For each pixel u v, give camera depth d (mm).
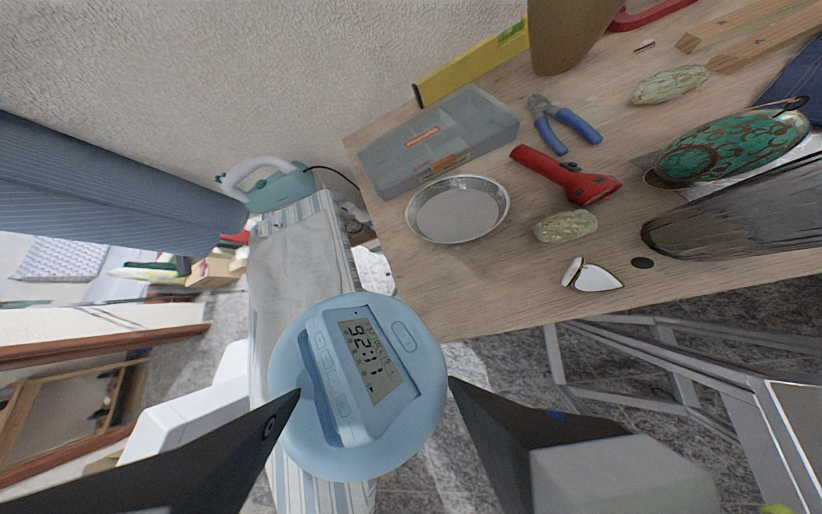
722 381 207
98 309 1373
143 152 423
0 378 1588
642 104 246
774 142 146
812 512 153
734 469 602
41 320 1182
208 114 386
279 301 402
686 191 205
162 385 1846
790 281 677
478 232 266
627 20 283
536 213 256
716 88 226
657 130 234
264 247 481
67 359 1500
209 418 524
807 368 611
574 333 848
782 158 186
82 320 1299
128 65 301
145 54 295
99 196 383
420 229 302
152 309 1592
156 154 434
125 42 280
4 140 317
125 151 413
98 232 375
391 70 389
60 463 1029
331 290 364
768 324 665
